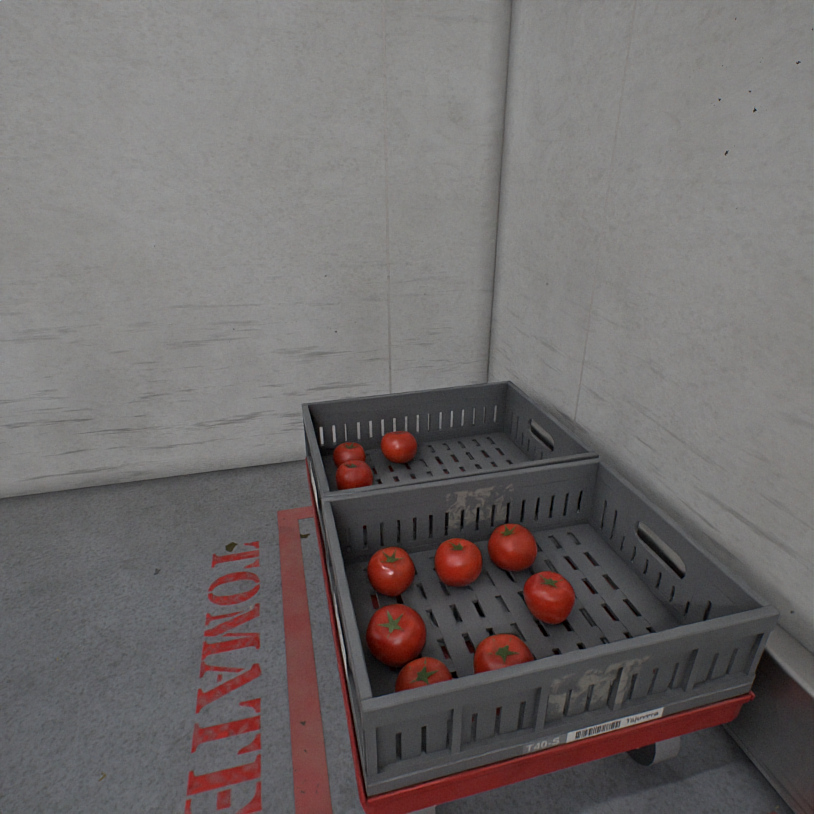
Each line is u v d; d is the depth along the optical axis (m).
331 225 1.096
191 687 0.742
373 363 1.245
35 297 1.018
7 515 1.104
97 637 0.820
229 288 1.098
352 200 1.086
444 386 1.317
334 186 1.067
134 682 0.749
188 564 0.968
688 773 0.635
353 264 1.140
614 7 0.737
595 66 0.791
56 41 0.873
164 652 0.795
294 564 0.966
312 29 0.952
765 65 0.533
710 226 0.620
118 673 0.763
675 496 0.726
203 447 1.227
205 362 1.148
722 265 0.609
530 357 1.098
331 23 0.955
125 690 0.738
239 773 0.637
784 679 0.537
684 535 0.606
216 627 0.836
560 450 0.859
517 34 1.005
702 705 0.547
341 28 0.962
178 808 0.603
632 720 0.516
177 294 1.078
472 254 1.196
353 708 0.527
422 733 0.507
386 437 0.943
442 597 0.664
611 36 0.750
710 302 0.632
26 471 1.149
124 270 1.036
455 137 1.085
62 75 0.893
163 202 1.005
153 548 1.008
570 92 0.860
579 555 0.734
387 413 0.982
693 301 0.657
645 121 0.703
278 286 1.120
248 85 0.962
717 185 0.604
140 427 1.171
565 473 0.748
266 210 1.054
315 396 1.243
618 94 0.749
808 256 0.511
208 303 1.100
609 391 0.846
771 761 0.564
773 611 0.504
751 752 0.589
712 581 0.570
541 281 1.019
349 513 0.685
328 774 0.636
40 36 0.866
